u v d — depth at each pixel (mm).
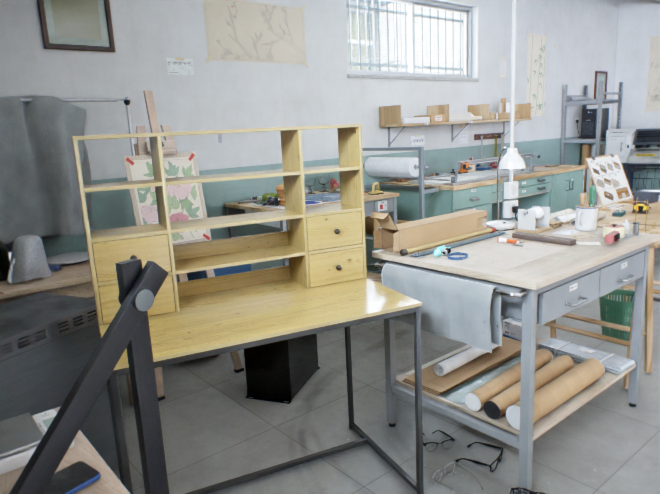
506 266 2005
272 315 1811
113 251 1779
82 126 3189
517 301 1950
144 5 3495
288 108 4292
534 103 6507
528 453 1957
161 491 631
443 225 2467
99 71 3372
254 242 2161
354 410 2666
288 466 2210
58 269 2693
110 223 3528
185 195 3001
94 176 3431
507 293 1822
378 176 4610
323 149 4565
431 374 2472
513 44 2735
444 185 4485
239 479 2125
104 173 3467
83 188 1711
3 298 2347
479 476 2122
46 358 1930
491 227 2628
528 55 6302
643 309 2479
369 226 4709
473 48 5730
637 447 2258
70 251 3394
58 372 1976
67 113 3113
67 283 2505
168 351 1548
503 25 5930
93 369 536
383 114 4876
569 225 2721
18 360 1837
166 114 3675
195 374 3160
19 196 3013
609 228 2358
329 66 4497
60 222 3089
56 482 947
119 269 569
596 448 2265
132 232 1831
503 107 5910
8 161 2952
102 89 3396
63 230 3088
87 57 3319
